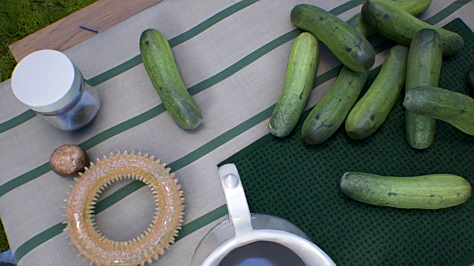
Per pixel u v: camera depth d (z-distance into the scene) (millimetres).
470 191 506
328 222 529
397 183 504
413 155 558
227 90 591
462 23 624
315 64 567
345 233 525
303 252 294
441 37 567
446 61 603
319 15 567
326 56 609
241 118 578
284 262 502
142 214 535
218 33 621
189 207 538
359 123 524
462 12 633
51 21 1489
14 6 1530
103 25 973
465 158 557
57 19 1505
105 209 537
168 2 632
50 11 1524
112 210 537
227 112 581
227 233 369
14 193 538
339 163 554
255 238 287
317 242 521
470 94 586
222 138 568
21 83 483
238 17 630
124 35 613
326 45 565
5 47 1475
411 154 558
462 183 501
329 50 612
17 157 556
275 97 588
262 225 368
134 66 603
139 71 600
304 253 294
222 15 630
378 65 604
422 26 562
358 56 518
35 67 490
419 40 535
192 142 566
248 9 634
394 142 564
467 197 505
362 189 504
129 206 538
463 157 557
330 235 524
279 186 544
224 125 574
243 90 591
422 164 554
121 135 570
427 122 526
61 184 547
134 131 571
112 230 529
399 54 565
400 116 576
